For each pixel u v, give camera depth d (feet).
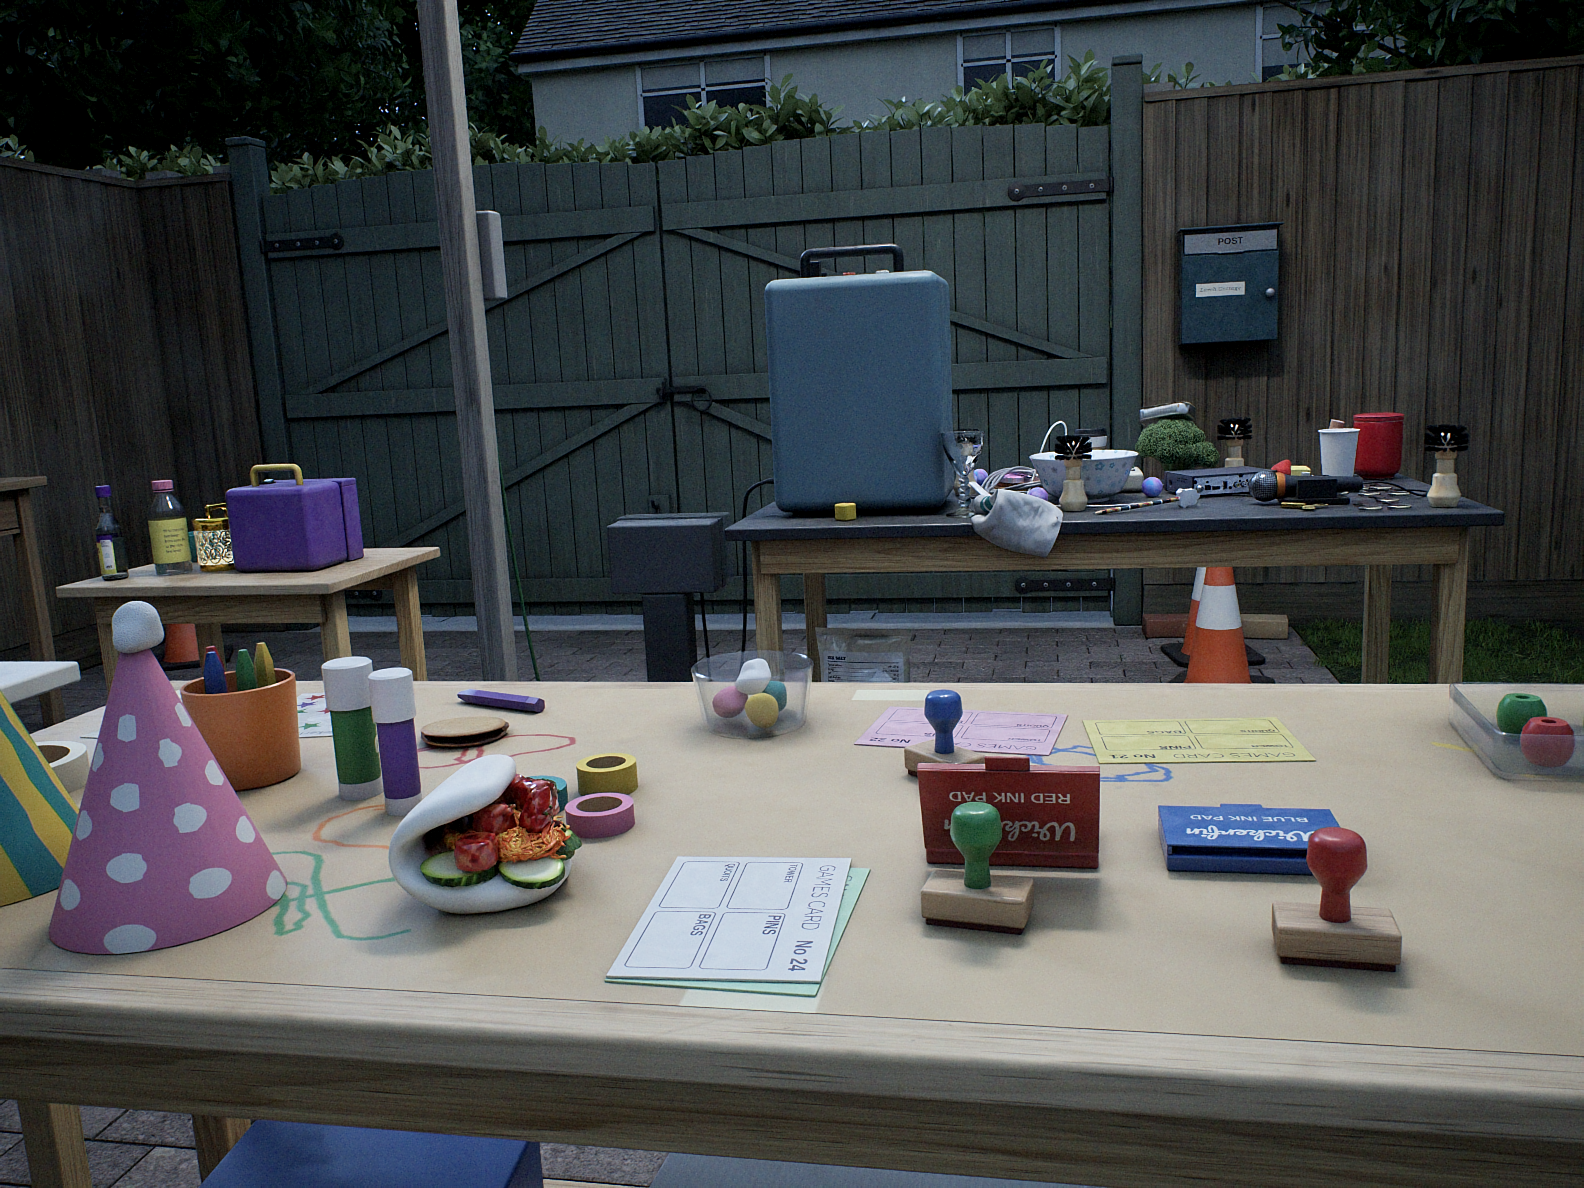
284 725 3.080
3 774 2.473
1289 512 6.475
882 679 7.917
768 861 2.432
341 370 16.201
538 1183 3.588
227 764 3.014
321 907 2.343
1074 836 2.303
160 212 16.088
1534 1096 1.600
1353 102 13.256
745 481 15.445
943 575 15.106
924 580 15.161
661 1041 1.830
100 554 8.312
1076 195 14.024
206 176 15.858
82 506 15.145
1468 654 12.383
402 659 9.086
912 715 3.385
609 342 15.450
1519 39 25.236
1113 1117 1.856
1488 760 2.828
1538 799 2.582
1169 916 2.137
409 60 83.421
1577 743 2.912
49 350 14.692
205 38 38.931
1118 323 14.190
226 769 3.017
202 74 40.549
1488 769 2.770
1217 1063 1.699
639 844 2.576
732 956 2.050
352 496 8.707
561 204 15.247
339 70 43.788
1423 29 24.693
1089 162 14.011
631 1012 1.908
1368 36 26.257
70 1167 4.369
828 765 3.017
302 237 15.880
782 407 7.116
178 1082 2.177
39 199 14.549
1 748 2.483
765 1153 1.980
